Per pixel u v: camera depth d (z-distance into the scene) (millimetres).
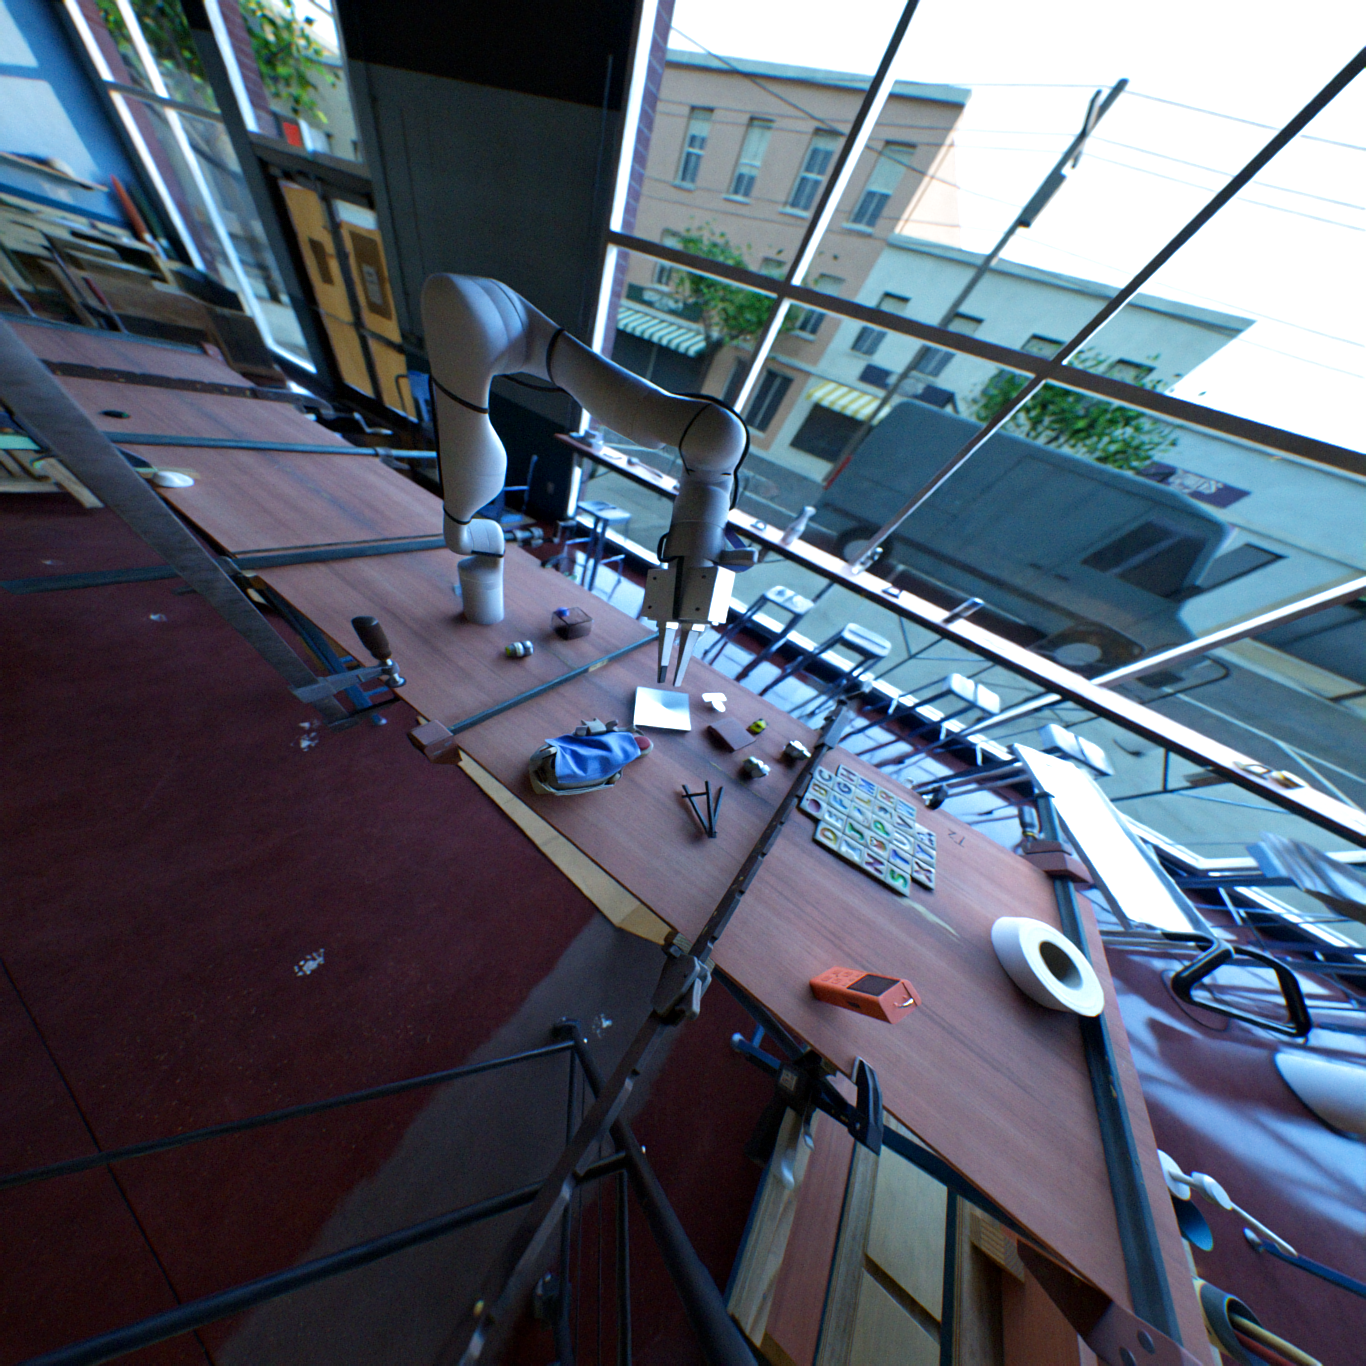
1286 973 872
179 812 1194
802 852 707
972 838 868
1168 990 1773
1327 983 2123
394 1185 823
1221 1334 567
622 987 1192
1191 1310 415
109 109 3844
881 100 1395
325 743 1488
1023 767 1528
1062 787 1403
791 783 830
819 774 869
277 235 3551
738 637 3115
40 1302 645
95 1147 758
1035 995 616
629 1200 898
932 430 4308
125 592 1732
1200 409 1377
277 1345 674
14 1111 761
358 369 4213
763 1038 1201
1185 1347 394
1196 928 1055
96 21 3468
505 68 1903
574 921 1287
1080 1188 464
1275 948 2096
